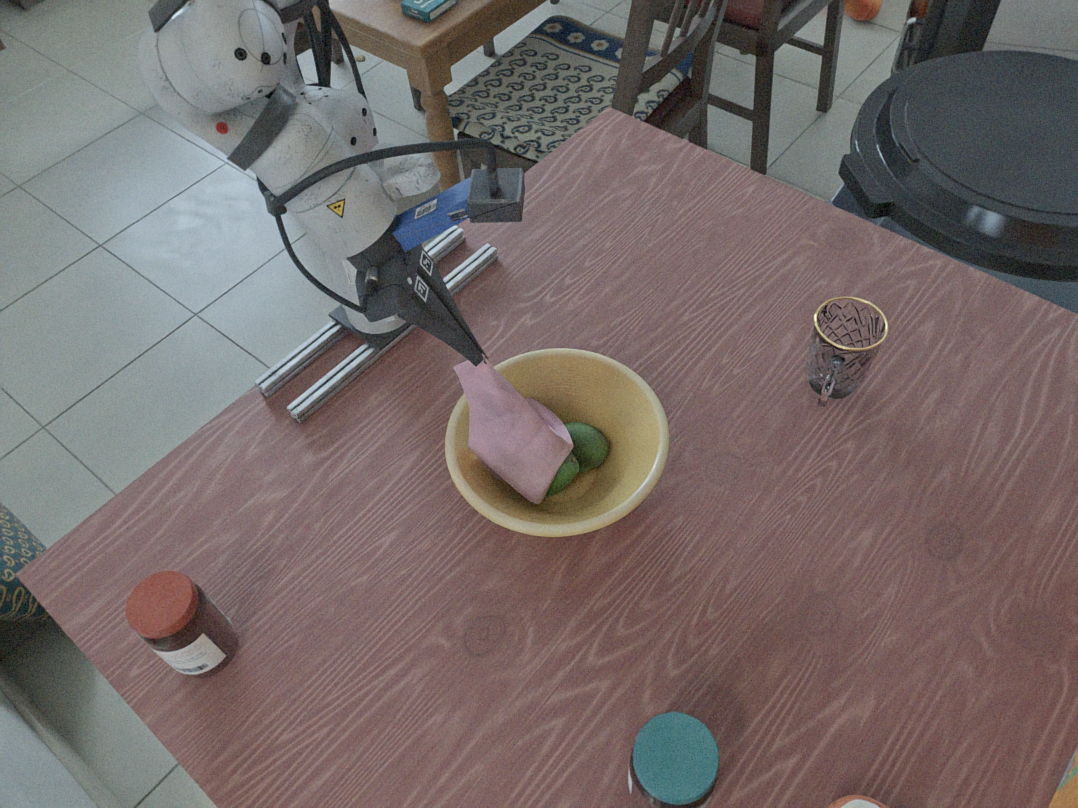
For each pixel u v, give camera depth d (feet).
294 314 7.290
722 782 2.656
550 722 2.792
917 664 2.846
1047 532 3.109
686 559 3.116
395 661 2.940
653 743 2.391
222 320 7.290
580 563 3.128
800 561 3.090
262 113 2.030
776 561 3.094
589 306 3.892
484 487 3.061
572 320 3.846
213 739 2.811
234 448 3.513
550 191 4.387
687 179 4.392
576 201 4.331
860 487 3.260
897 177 4.509
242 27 1.854
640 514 3.237
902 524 3.158
